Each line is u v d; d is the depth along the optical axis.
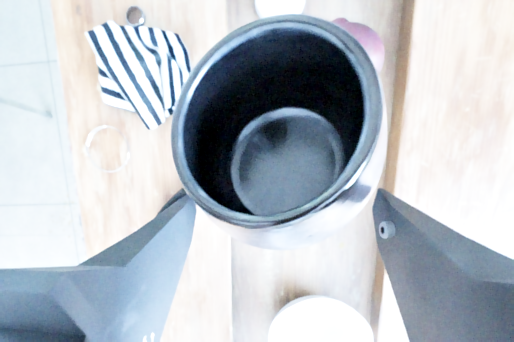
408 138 0.365
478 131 0.354
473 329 0.066
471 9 0.327
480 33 0.331
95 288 0.073
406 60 0.351
